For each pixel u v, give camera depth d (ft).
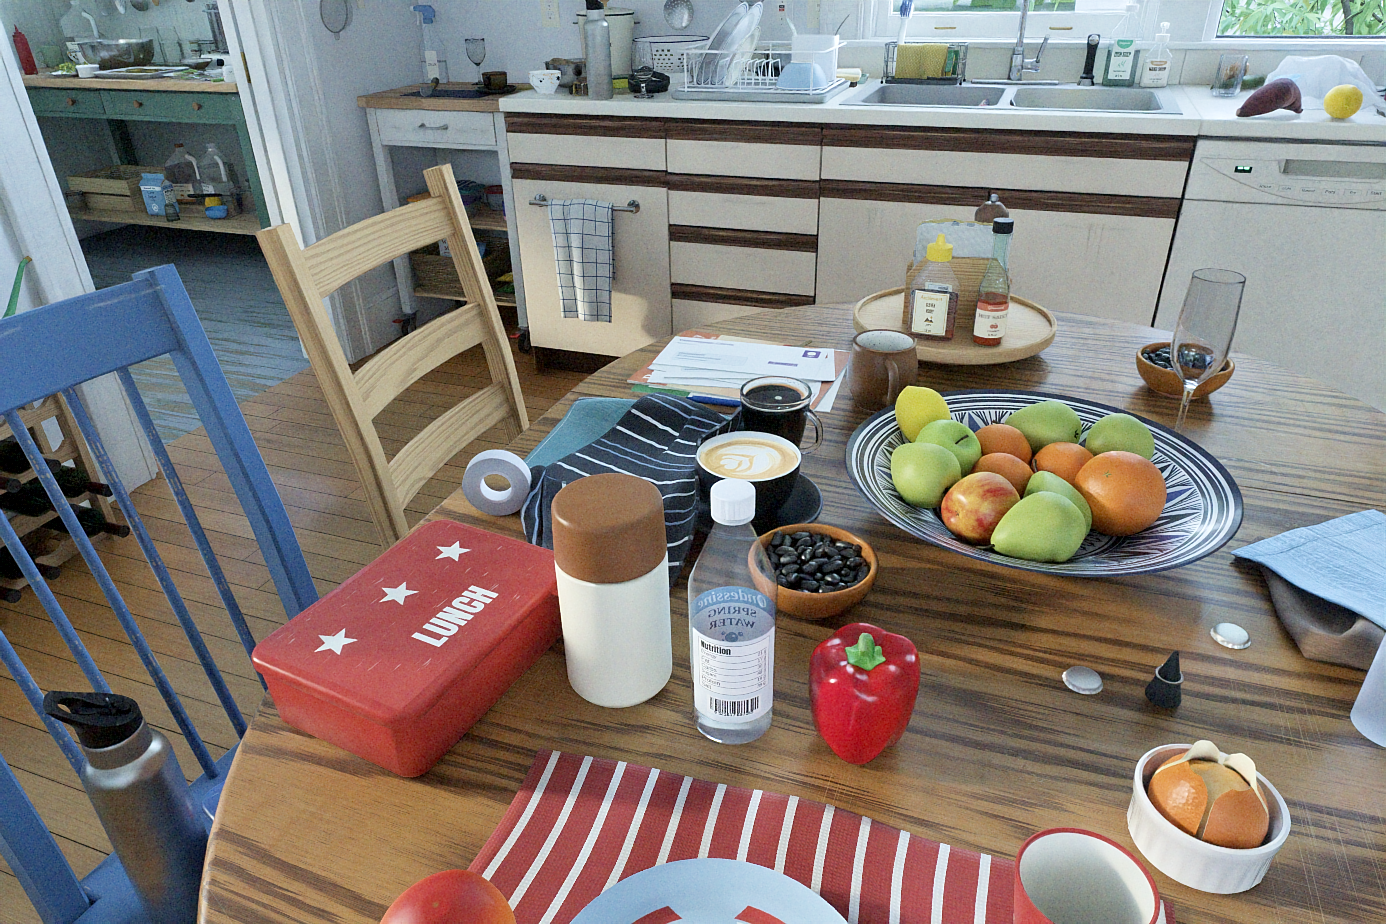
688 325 9.580
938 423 3.187
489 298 4.984
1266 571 2.859
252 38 9.284
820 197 8.481
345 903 1.959
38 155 7.230
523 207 9.619
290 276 3.738
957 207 8.095
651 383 4.256
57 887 2.942
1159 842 1.939
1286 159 7.164
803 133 8.250
